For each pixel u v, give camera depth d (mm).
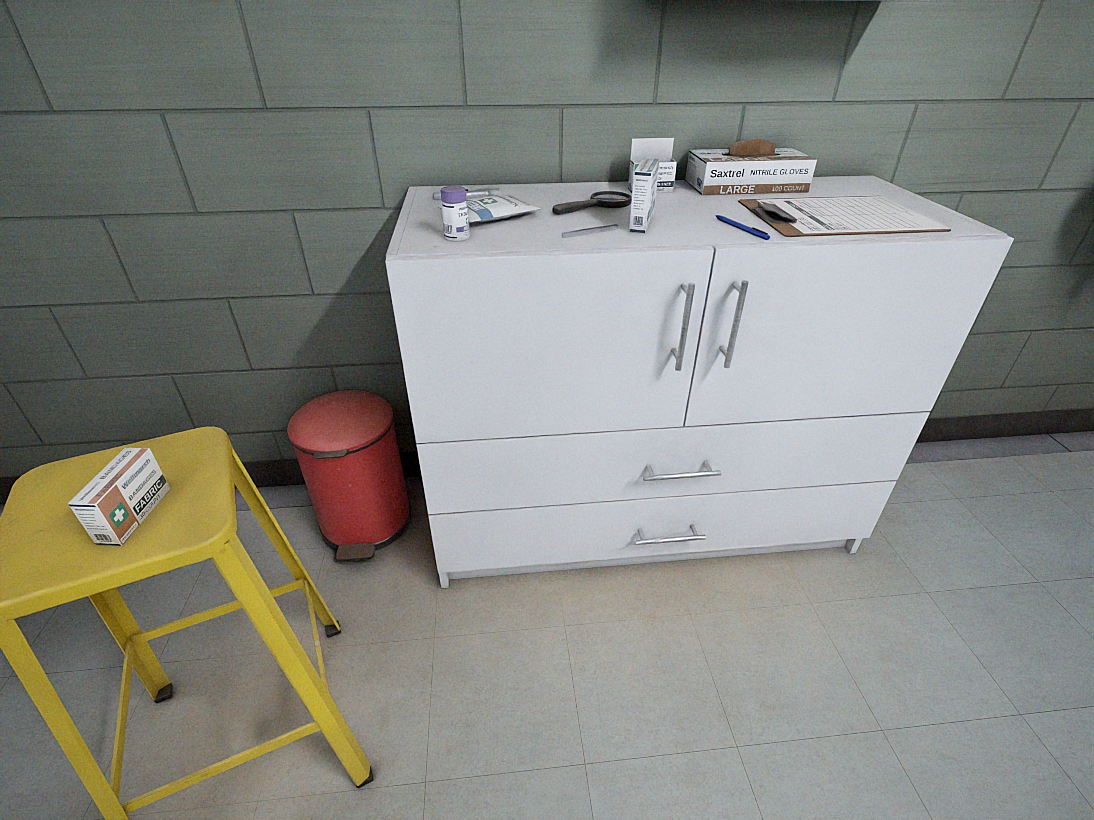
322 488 1398
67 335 1401
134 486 724
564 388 1103
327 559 1514
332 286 1400
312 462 1352
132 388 1503
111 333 1410
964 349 1717
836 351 1119
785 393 1167
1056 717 1185
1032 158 1398
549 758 1118
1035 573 1484
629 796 1065
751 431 1217
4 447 1566
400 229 1041
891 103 1290
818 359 1126
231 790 1071
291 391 1558
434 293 963
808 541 1454
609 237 1009
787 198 1202
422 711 1191
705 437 1213
